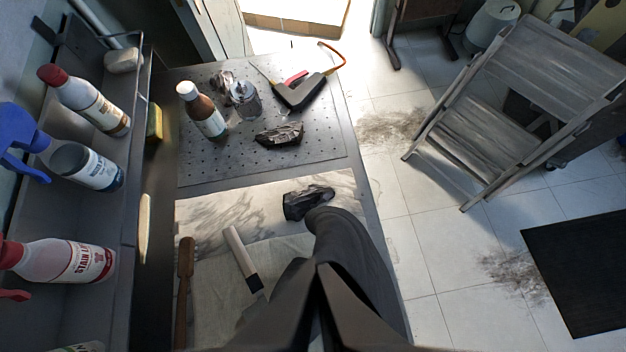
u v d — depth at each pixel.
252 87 0.565
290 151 0.584
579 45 0.929
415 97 1.735
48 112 0.439
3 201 0.370
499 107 1.683
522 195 1.453
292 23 1.948
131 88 0.568
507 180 1.242
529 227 1.385
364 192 0.543
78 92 0.423
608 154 1.531
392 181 1.511
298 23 1.934
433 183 1.498
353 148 0.585
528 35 1.010
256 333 0.068
